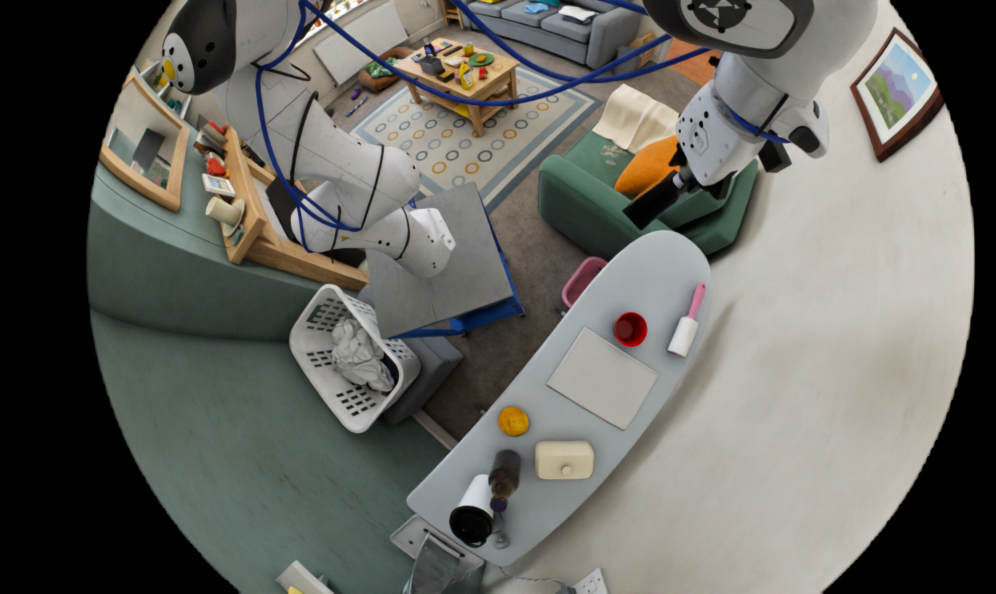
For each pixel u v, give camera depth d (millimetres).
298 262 834
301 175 245
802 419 229
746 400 377
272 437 459
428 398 1277
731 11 74
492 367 1405
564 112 1956
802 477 158
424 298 654
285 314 811
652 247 672
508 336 1457
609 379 571
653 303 627
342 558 280
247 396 486
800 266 436
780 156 189
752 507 193
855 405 149
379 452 797
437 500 479
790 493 156
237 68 96
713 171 236
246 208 554
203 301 428
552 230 1647
